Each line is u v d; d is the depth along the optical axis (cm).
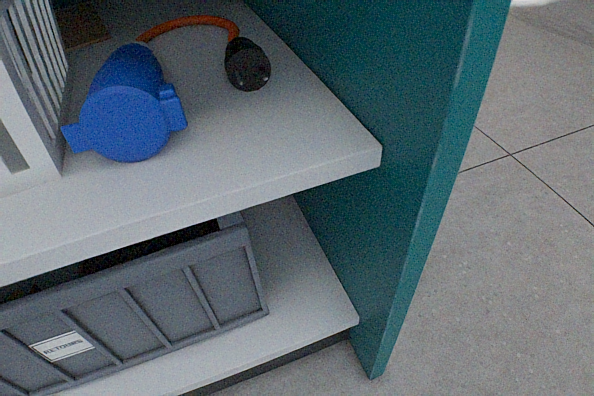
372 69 21.9
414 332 50.8
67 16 49.0
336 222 38.8
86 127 20.6
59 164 23.1
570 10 145.6
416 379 46.3
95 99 19.7
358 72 23.7
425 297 54.6
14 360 30.1
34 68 21.8
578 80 99.7
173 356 39.4
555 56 111.2
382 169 24.8
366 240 31.9
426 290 55.4
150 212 20.3
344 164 23.3
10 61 17.5
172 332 37.0
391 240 27.0
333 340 49.1
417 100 18.6
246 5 45.7
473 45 14.4
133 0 52.4
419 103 18.5
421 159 20.0
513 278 55.8
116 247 20.7
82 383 36.1
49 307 26.8
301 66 32.1
